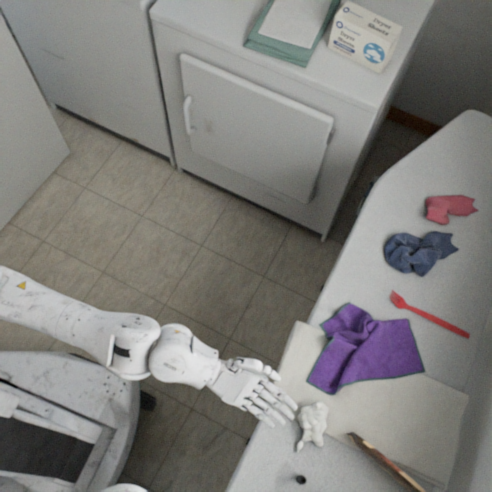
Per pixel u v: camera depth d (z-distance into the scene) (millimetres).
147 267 2090
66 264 2079
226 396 935
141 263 2096
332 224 2125
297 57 1371
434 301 1139
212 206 2226
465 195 1262
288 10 1442
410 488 939
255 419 1858
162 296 2040
